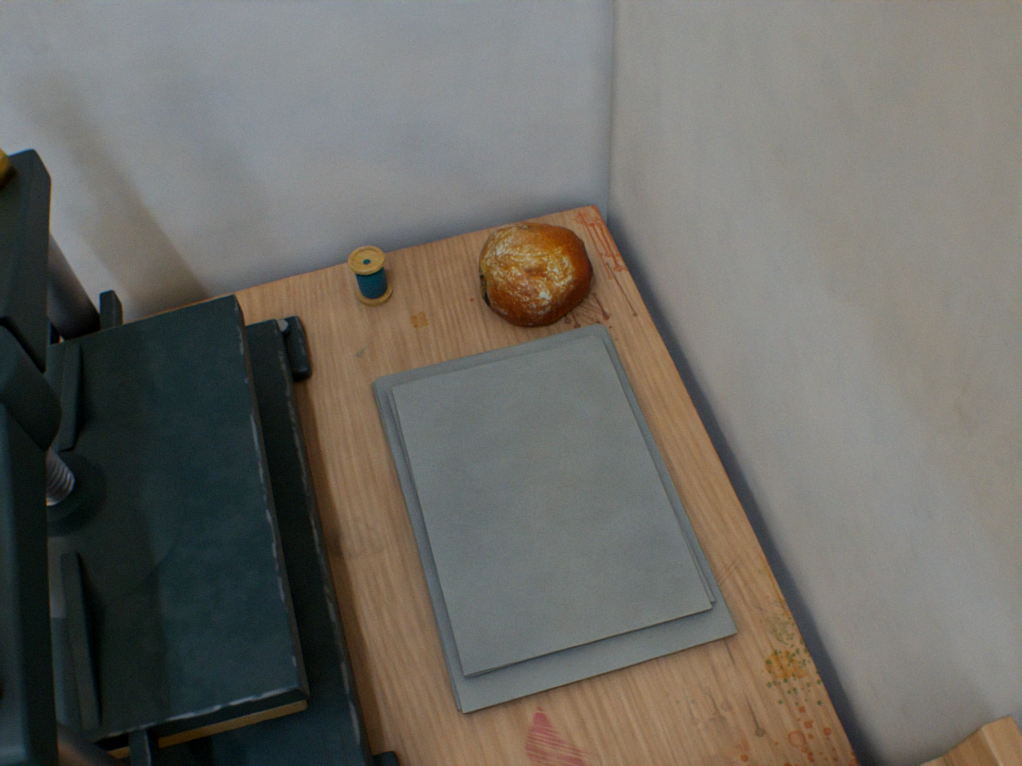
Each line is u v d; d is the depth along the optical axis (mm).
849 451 553
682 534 687
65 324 654
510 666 649
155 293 846
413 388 763
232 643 532
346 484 740
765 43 503
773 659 654
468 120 788
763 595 679
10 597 399
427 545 699
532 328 814
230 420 612
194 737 585
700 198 673
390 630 676
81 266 792
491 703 636
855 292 492
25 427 466
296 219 825
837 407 553
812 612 682
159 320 660
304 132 750
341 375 796
